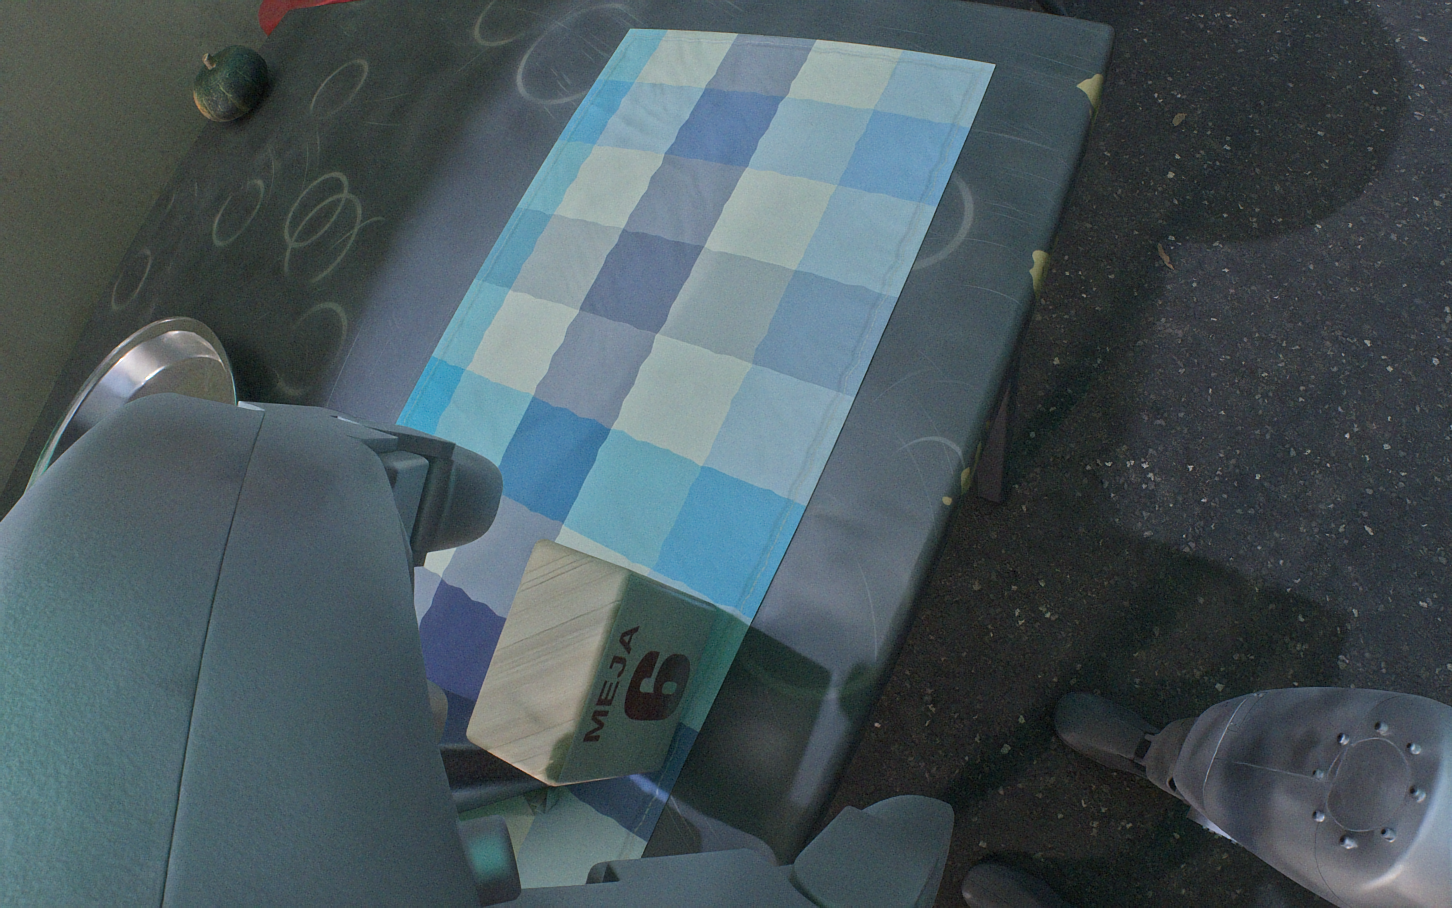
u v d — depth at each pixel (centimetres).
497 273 37.4
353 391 38.7
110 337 53.0
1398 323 83.6
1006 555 94.4
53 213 91.7
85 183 94.0
